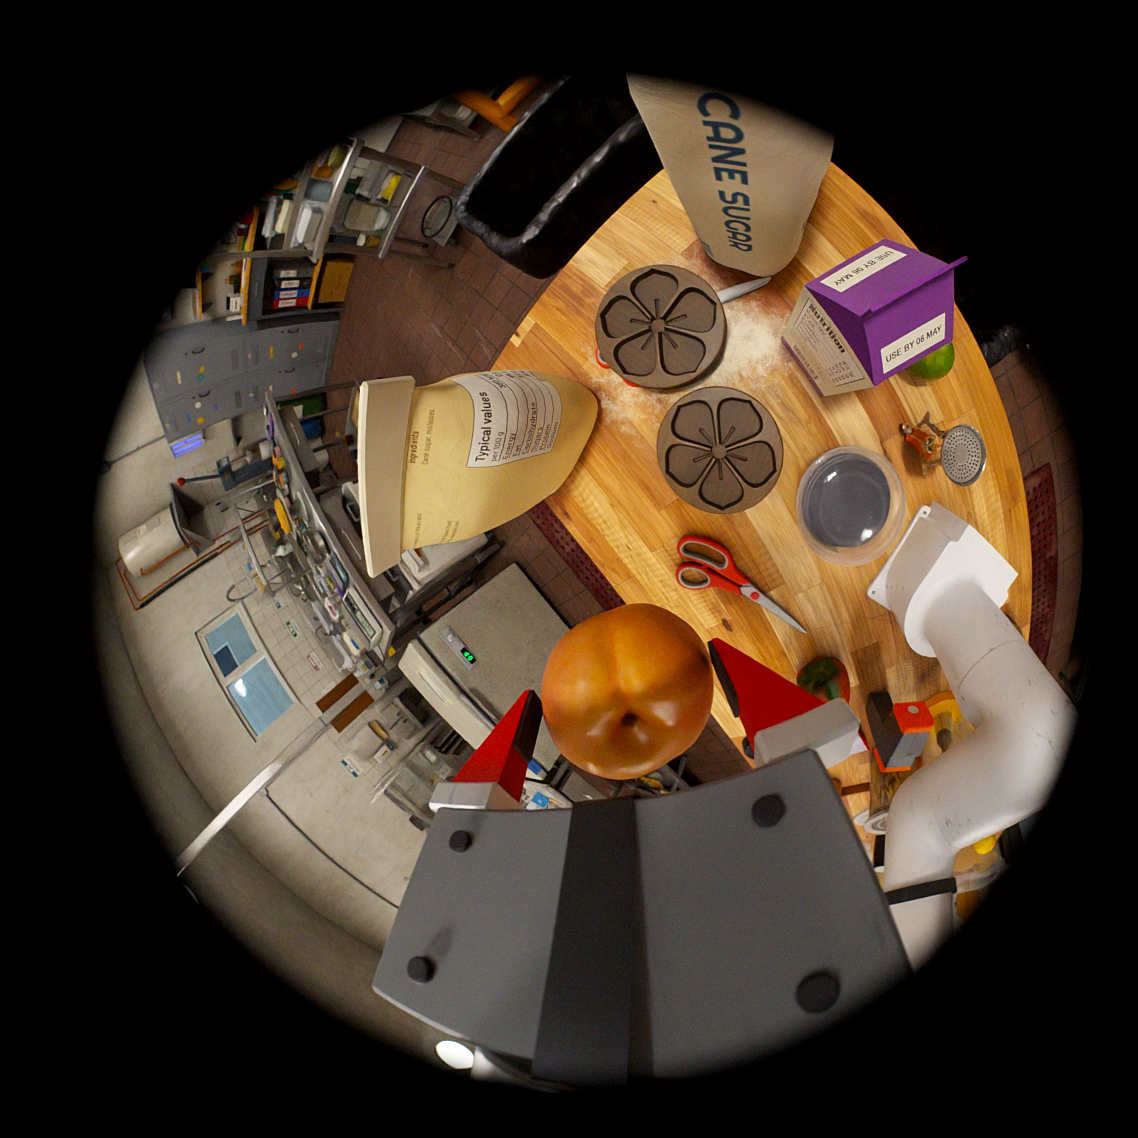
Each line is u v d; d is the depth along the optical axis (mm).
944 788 84
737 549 338
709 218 102
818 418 223
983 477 134
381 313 1320
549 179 285
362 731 2374
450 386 169
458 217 287
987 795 50
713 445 280
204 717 1198
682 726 103
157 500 959
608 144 147
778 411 241
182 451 1009
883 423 187
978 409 110
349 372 1771
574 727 101
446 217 739
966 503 159
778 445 240
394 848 2018
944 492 173
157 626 994
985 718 78
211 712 1281
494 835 53
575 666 108
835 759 58
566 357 309
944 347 85
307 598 2412
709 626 410
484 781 86
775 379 225
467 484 225
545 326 295
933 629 164
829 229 104
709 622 407
